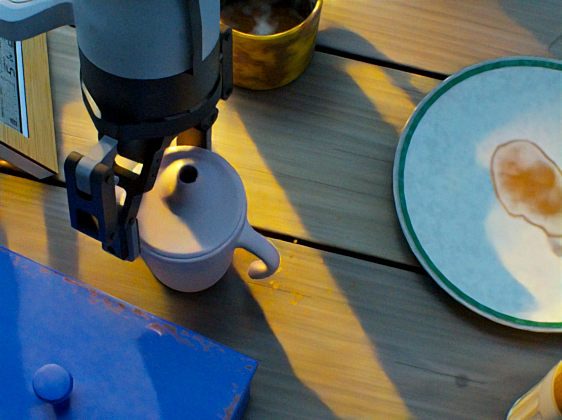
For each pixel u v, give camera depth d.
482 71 0.813
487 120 0.809
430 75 0.838
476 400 0.743
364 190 0.799
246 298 0.770
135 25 0.540
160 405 0.666
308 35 0.776
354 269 0.777
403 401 0.743
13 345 0.680
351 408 0.742
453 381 0.748
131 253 0.675
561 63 0.815
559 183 0.793
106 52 0.559
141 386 0.671
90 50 0.568
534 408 0.662
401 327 0.762
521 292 0.759
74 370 0.674
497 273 0.766
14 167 0.806
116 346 0.679
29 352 0.678
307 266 0.778
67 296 0.691
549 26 0.847
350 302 0.768
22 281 0.694
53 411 0.665
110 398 0.668
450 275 0.759
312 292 0.771
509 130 0.809
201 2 0.548
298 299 0.769
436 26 0.847
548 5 0.854
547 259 0.774
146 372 0.674
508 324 0.742
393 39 0.842
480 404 0.742
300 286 0.773
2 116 0.755
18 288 0.693
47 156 0.788
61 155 0.809
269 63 0.784
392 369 0.751
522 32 0.845
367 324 0.763
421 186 0.785
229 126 0.817
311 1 0.809
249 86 0.818
